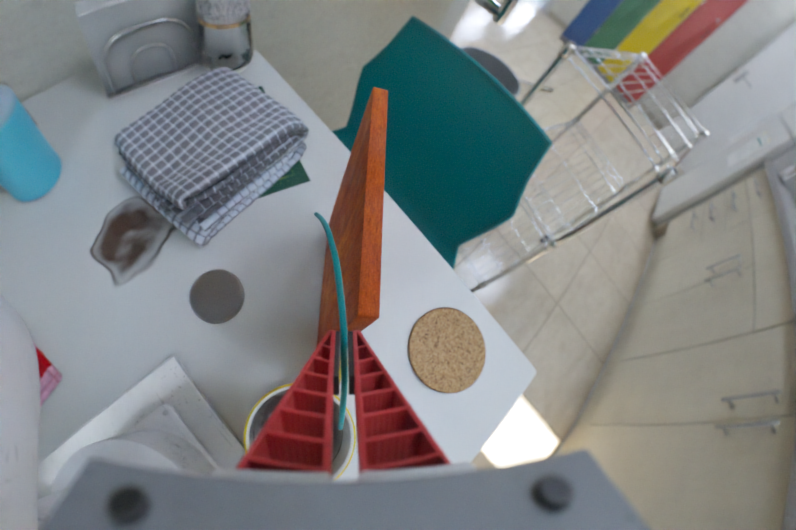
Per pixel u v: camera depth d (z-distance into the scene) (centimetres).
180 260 31.1
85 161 30.6
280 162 35.6
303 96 80.6
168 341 28.0
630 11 211.3
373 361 11.6
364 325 16.4
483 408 35.9
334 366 11.1
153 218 31.5
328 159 41.6
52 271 25.6
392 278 38.3
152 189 27.7
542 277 143.6
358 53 80.2
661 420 80.0
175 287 30.0
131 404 24.0
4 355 5.4
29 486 5.3
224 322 30.6
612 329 147.9
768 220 96.5
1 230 24.2
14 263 24.0
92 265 27.5
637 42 223.2
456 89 55.2
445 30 96.8
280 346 31.6
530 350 127.2
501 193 58.9
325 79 80.7
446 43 50.8
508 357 39.4
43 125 29.7
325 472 6.5
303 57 68.3
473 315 40.0
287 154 35.8
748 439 50.9
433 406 34.2
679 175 258.4
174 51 36.2
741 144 149.0
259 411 23.4
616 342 144.4
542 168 174.1
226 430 26.2
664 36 203.3
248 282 32.8
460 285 40.9
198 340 29.1
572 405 124.2
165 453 18.7
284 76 69.4
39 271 25.0
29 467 5.5
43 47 27.0
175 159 28.5
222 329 30.2
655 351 107.6
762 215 102.1
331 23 64.5
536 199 162.0
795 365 51.6
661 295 132.4
